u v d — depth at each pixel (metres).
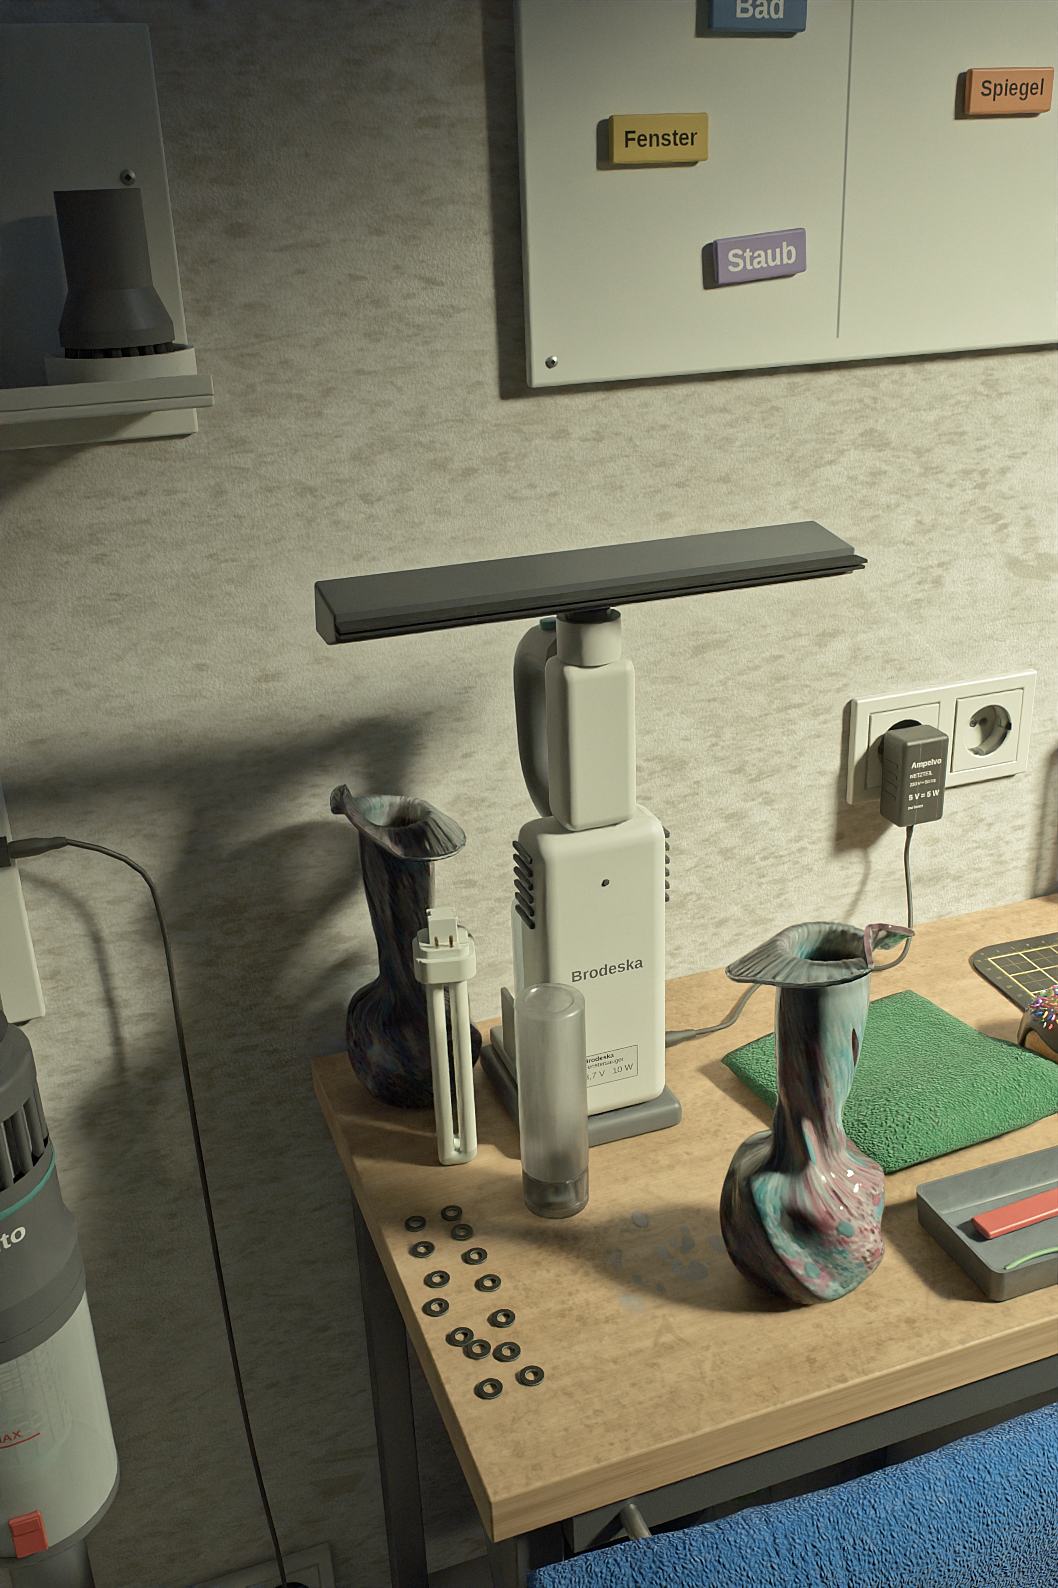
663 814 1.000
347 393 0.825
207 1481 1.075
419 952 0.799
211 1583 1.106
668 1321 0.735
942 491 0.983
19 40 0.705
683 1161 0.853
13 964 0.869
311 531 0.846
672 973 1.052
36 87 0.714
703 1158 0.855
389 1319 1.020
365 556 0.863
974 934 1.089
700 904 1.039
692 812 1.008
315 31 0.753
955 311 0.920
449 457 0.858
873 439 0.951
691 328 0.865
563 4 0.775
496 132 0.801
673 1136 0.875
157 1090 0.944
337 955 0.953
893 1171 0.814
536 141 0.796
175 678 0.850
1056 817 1.125
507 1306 0.749
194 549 0.827
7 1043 0.672
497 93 0.794
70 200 0.689
